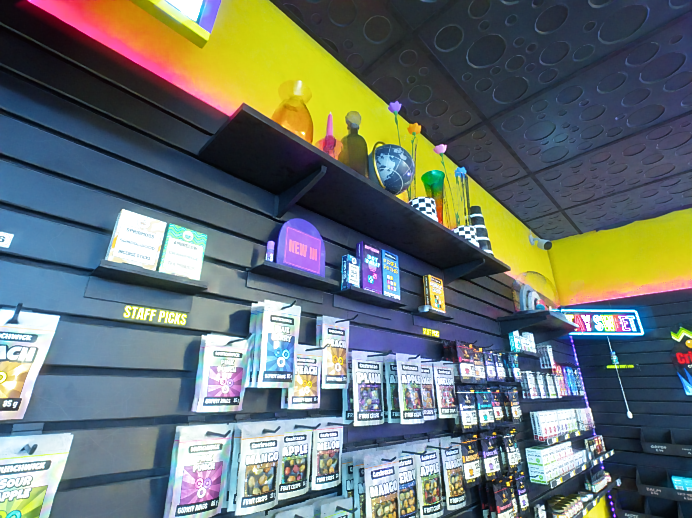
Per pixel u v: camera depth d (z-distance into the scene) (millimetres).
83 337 533
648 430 2182
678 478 1952
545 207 2400
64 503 470
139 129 689
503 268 1427
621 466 2228
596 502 1701
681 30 1221
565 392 2032
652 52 1305
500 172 2017
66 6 668
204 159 768
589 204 2352
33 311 512
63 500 470
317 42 1263
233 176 815
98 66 661
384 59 1326
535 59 1329
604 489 1926
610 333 2263
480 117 1604
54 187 559
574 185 2143
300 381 724
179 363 621
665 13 1165
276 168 796
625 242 2556
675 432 2097
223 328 697
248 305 769
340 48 1291
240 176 849
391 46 1283
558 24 1205
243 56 974
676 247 2344
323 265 905
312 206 960
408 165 1051
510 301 1910
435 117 1614
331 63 1294
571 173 2023
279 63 1078
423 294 1279
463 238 1184
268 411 718
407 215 1003
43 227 535
